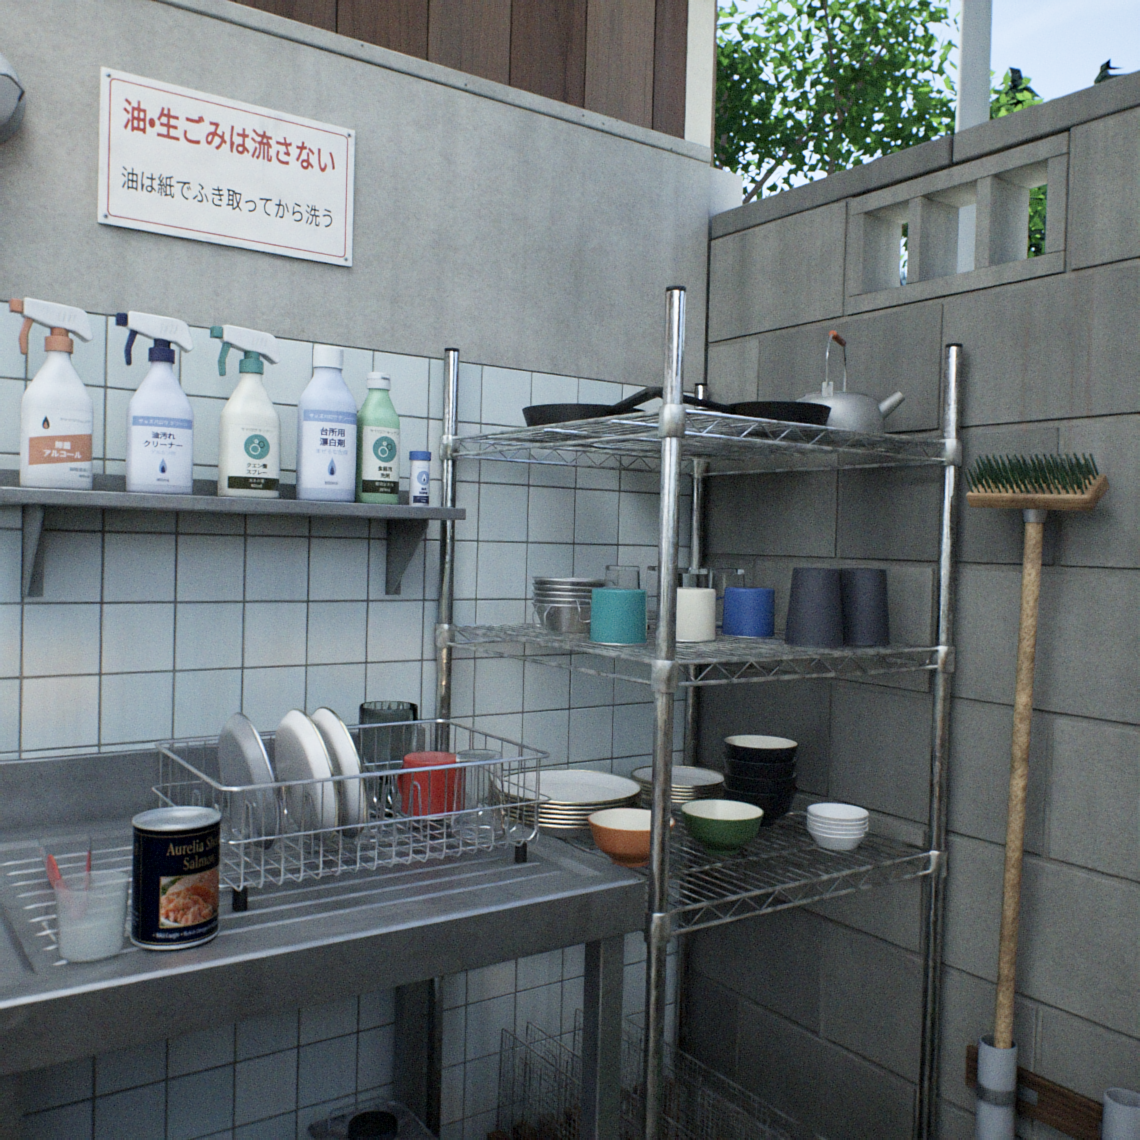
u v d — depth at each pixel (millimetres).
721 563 2087
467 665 1850
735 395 2059
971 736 1630
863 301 1808
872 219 1822
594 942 1316
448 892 1256
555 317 1930
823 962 1872
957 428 1625
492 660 1878
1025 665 1492
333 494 1568
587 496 1981
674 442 1315
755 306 2017
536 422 1672
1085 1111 1463
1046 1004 1532
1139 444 1427
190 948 1069
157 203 1531
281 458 1654
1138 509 1427
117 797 1518
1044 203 16817
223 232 1585
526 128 1883
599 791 1804
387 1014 1787
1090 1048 1473
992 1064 1523
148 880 1058
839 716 1842
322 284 1683
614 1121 1324
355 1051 1757
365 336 1727
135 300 1528
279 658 1663
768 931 1974
